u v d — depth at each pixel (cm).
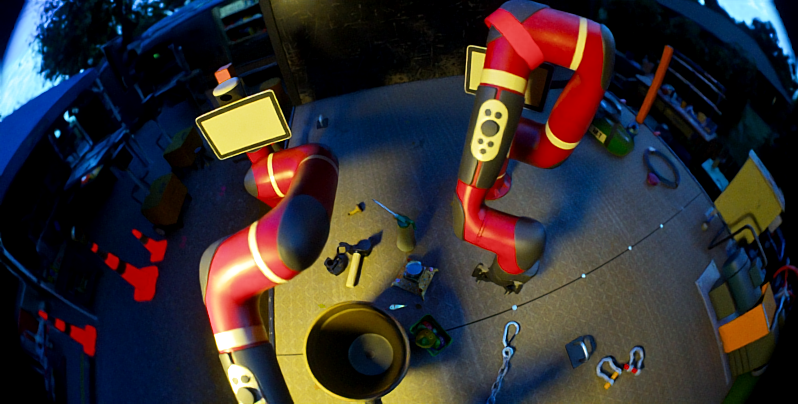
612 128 104.6
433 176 108.0
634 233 76.6
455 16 136.2
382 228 93.3
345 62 147.2
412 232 79.5
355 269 79.9
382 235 91.3
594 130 113.0
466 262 81.3
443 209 96.5
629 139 101.0
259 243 30.5
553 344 58.1
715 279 47.0
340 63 146.9
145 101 198.2
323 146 68.0
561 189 96.7
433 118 135.6
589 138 116.9
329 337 57.3
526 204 93.9
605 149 110.3
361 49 143.0
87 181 239.5
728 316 31.9
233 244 31.5
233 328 27.8
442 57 157.2
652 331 49.0
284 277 32.1
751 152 36.8
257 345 28.8
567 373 50.6
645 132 118.2
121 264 137.2
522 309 67.8
